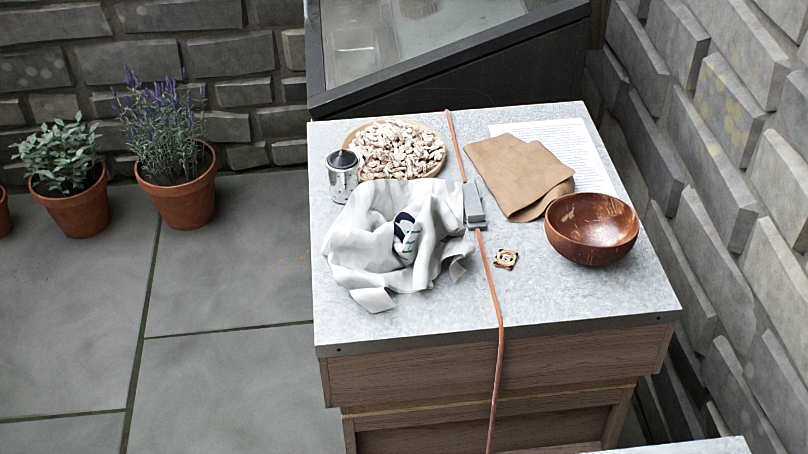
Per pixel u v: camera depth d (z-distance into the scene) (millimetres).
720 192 1435
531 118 1414
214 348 2139
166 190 2307
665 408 1800
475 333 1075
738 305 1438
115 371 2091
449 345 1088
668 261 1724
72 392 2045
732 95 1357
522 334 1088
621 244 1084
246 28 2341
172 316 2223
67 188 2379
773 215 1269
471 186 1260
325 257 1172
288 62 2426
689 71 1506
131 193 2610
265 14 2302
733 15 1338
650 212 1803
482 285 1126
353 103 1567
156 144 2276
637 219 1119
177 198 2346
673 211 1682
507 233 1202
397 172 1276
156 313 2232
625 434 1929
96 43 2319
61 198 2298
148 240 2448
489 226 1214
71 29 2263
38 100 2411
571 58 1552
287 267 2353
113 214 2537
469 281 1132
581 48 1539
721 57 1421
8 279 2337
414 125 1377
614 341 1124
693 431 1658
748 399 1415
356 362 1091
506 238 1195
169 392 2038
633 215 1136
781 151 1237
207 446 1923
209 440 1935
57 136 2283
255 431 1952
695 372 1622
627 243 1088
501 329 1071
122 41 2324
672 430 1763
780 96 1244
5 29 2237
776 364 1301
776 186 1253
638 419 1964
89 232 2446
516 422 1323
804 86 1155
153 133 2249
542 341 1105
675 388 1742
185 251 2409
